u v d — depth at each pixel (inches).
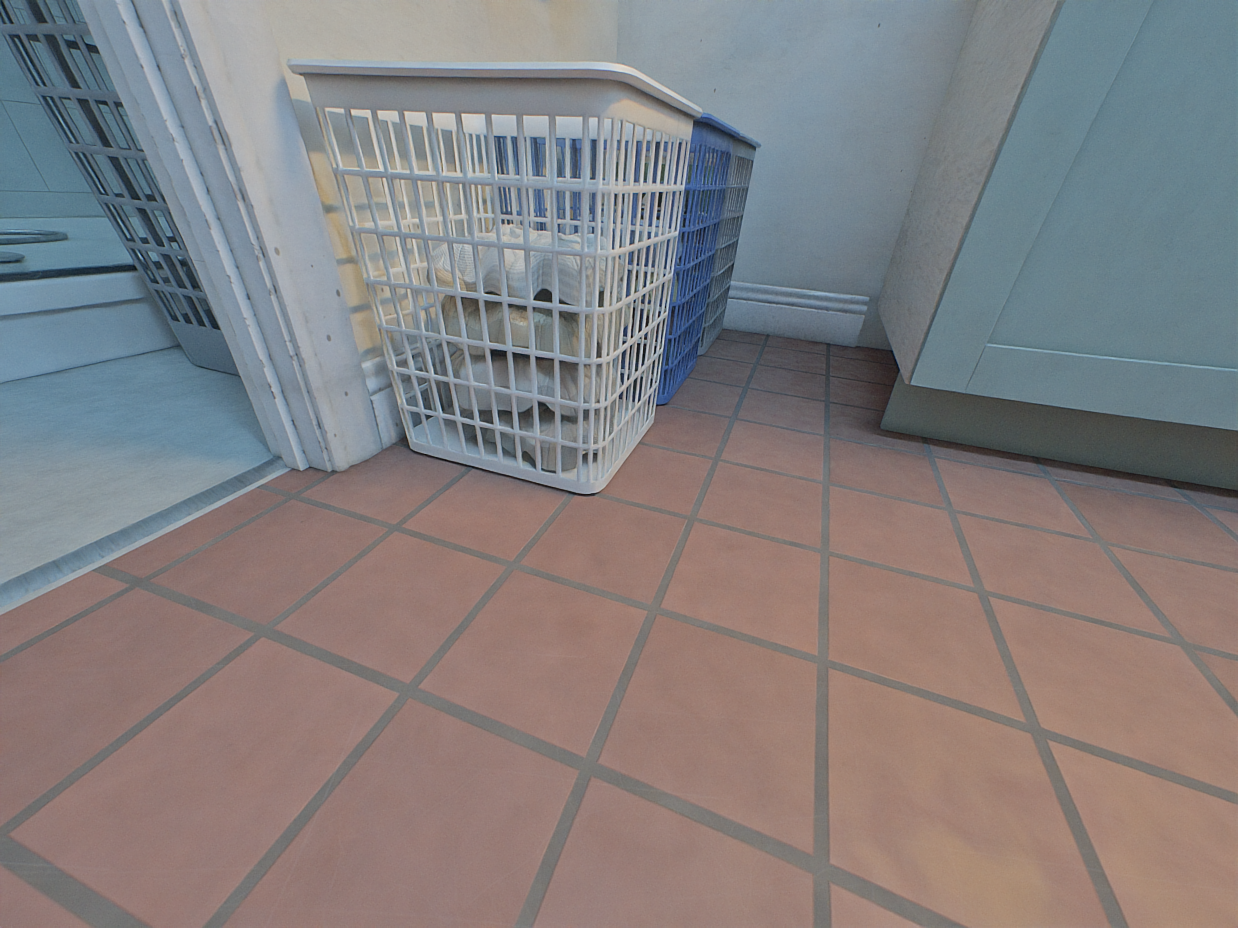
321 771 12.70
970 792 13.08
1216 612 19.38
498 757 13.16
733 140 32.49
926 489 25.97
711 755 13.48
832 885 11.21
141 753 13.01
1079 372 24.84
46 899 10.62
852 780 13.13
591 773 12.92
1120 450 28.22
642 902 10.75
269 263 19.62
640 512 23.00
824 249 45.69
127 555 19.08
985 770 13.59
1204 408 24.00
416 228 26.55
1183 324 23.04
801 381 39.12
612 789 12.62
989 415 29.55
